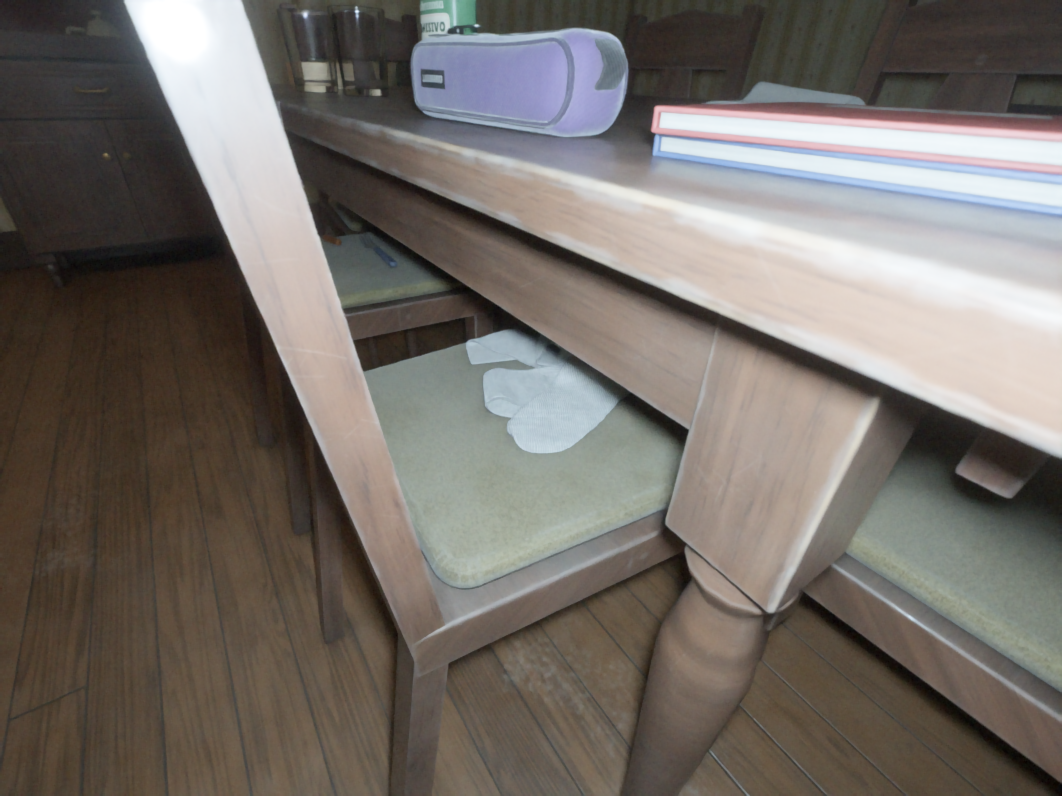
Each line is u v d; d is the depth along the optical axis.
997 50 0.767
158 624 0.829
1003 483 0.219
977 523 0.436
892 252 0.115
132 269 2.239
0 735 0.687
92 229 1.968
